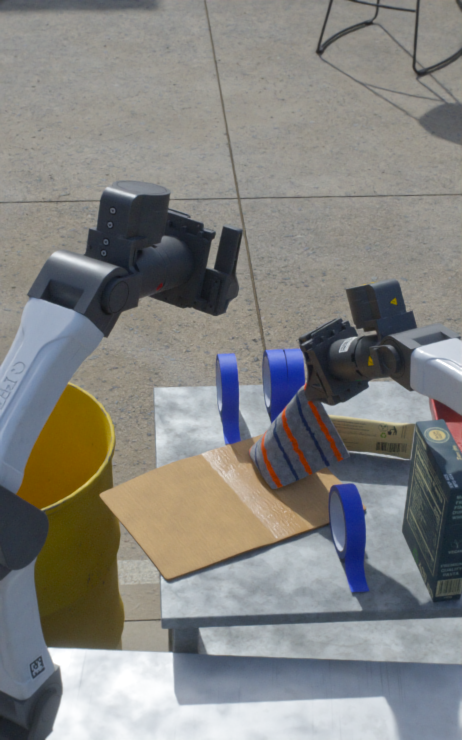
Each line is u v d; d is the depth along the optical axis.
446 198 3.835
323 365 1.557
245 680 1.506
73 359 1.164
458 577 1.511
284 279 3.404
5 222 3.663
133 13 5.271
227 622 1.512
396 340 1.411
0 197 3.800
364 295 1.478
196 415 1.848
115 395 2.936
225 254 1.311
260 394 1.896
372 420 1.747
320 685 1.501
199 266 1.303
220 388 1.868
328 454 1.692
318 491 1.699
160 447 1.783
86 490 1.741
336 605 1.524
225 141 4.173
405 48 4.955
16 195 3.813
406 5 5.410
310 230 3.646
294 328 3.194
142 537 1.619
